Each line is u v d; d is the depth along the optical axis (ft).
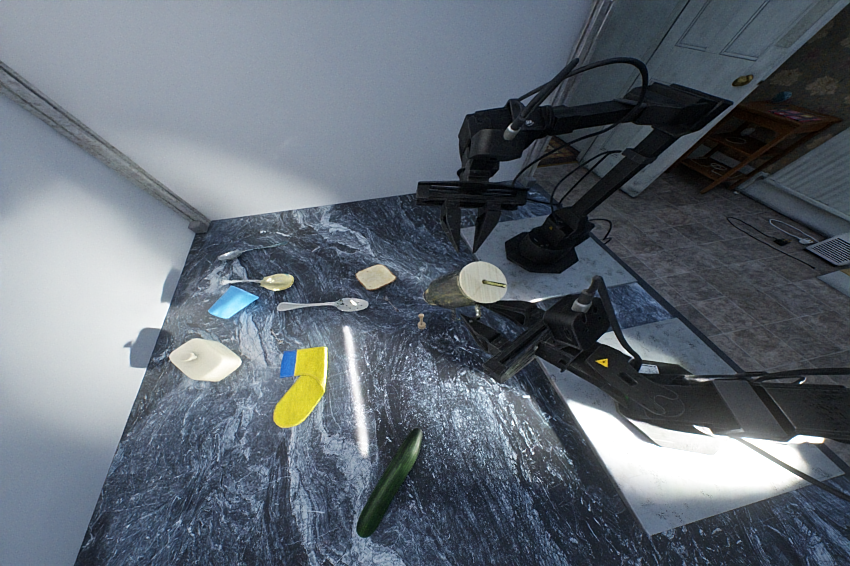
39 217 1.499
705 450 1.389
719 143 6.270
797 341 4.264
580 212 1.792
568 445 1.484
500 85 2.142
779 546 1.217
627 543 1.233
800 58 5.460
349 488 1.383
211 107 1.868
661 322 1.903
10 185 1.419
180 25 1.468
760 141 6.210
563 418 1.571
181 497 1.374
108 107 1.746
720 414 0.583
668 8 5.337
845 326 4.414
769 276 5.118
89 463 1.385
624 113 1.074
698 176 7.430
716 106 1.055
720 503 1.275
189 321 2.054
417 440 1.442
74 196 1.711
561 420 1.564
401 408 1.624
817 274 5.125
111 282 1.770
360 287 2.233
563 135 8.964
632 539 1.241
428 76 1.970
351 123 2.181
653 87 1.147
